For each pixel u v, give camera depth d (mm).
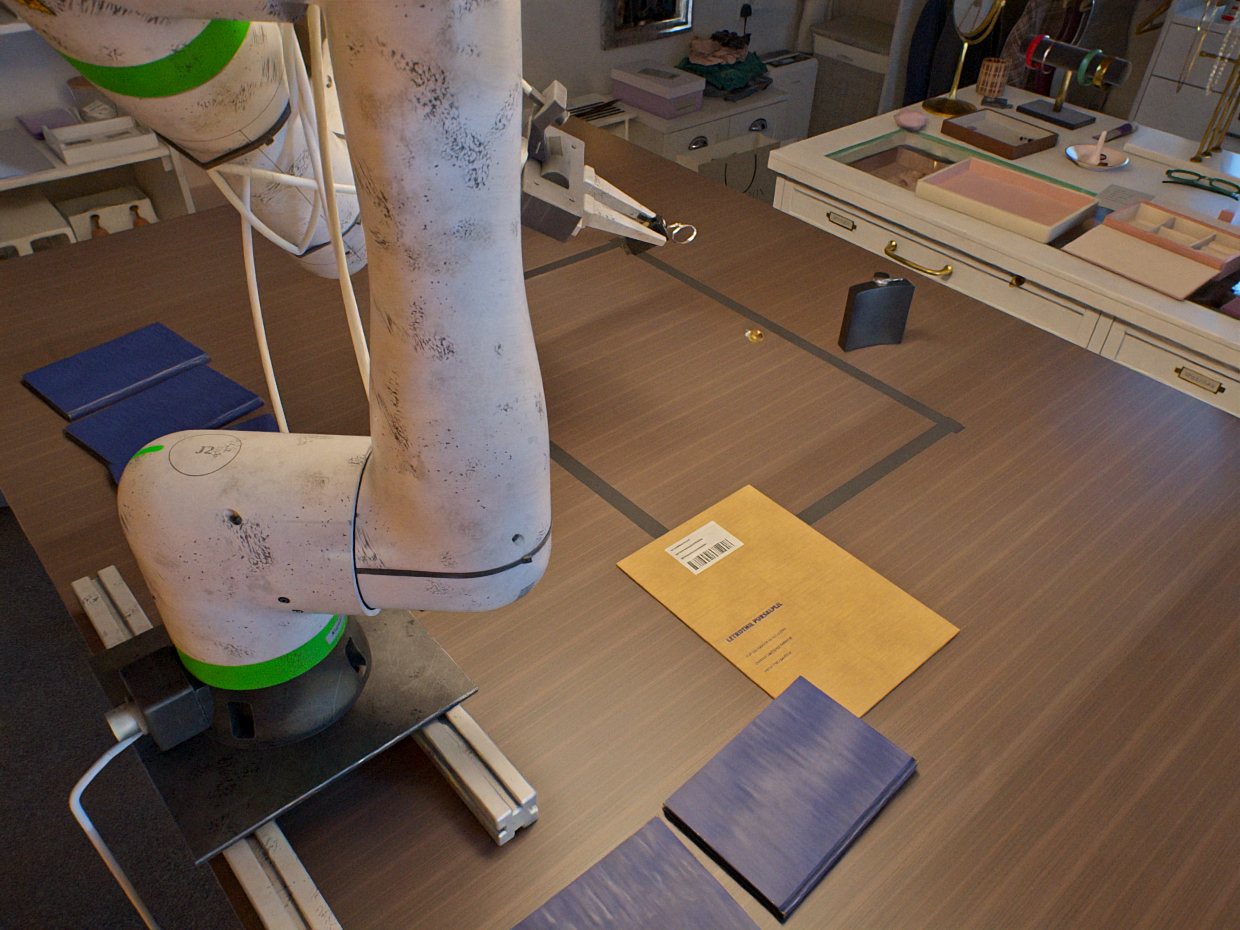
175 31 522
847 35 3840
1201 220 1684
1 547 2256
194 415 1171
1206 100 2920
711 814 777
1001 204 1731
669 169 1861
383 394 595
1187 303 1475
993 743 854
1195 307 1466
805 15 4019
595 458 1151
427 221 522
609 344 1354
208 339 1327
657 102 3439
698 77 3470
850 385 1294
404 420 592
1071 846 780
